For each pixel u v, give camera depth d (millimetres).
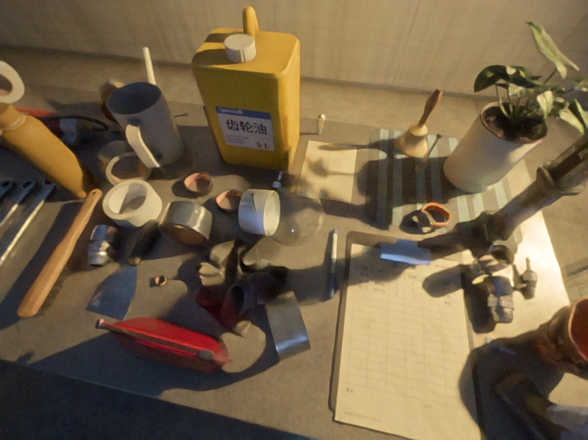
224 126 562
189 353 366
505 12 1632
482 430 396
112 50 2373
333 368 441
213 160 676
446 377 430
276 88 464
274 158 618
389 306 487
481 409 409
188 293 506
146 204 555
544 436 365
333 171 654
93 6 2081
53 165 527
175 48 2242
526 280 499
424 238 560
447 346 452
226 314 462
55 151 519
